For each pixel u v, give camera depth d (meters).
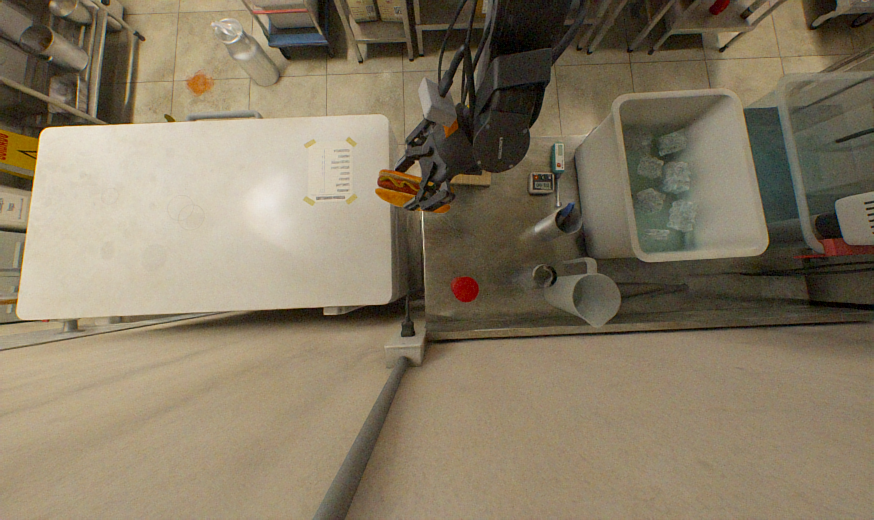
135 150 0.621
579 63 1.598
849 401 0.231
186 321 0.964
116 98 1.570
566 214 0.493
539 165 0.626
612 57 1.603
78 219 0.602
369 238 0.598
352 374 0.350
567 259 0.601
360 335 0.592
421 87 0.196
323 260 0.592
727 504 0.138
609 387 0.279
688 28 1.436
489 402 0.258
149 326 0.878
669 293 0.576
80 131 0.626
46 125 1.378
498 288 0.593
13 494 0.166
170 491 0.163
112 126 0.628
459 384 0.303
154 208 0.605
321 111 1.562
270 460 0.187
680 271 0.598
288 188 0.611
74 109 1.283
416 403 0.262
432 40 1.615
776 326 0.508
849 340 0.402
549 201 0.616
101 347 0.585
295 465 0.181
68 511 0.151
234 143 0.623
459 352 0.429
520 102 0.160
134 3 1.641
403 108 1.564
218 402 0.284
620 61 1.600
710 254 0.431
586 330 0.486
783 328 0.490
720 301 0.591
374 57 1.602
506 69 0.152
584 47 1.610
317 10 1.436
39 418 0.266
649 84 1.583
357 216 0.603
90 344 0.624
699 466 0.164
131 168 0.616
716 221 0.501
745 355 0.357
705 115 0.507
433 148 0.289
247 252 0.594
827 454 0.170
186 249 0.595
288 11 1.295
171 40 1.613
